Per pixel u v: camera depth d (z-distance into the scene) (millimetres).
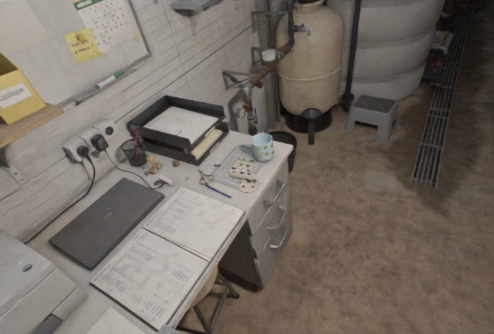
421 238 1705
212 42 1723
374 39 2343
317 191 2054
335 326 1430
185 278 883
